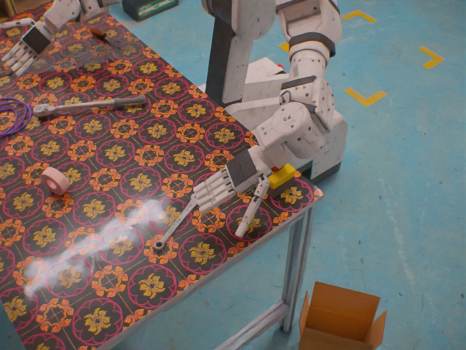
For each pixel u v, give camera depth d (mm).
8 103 1400
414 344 1665
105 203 1147
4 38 1645
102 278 1012
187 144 1272
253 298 1807
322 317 1424
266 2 1489
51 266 1032
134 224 1104
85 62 1529
